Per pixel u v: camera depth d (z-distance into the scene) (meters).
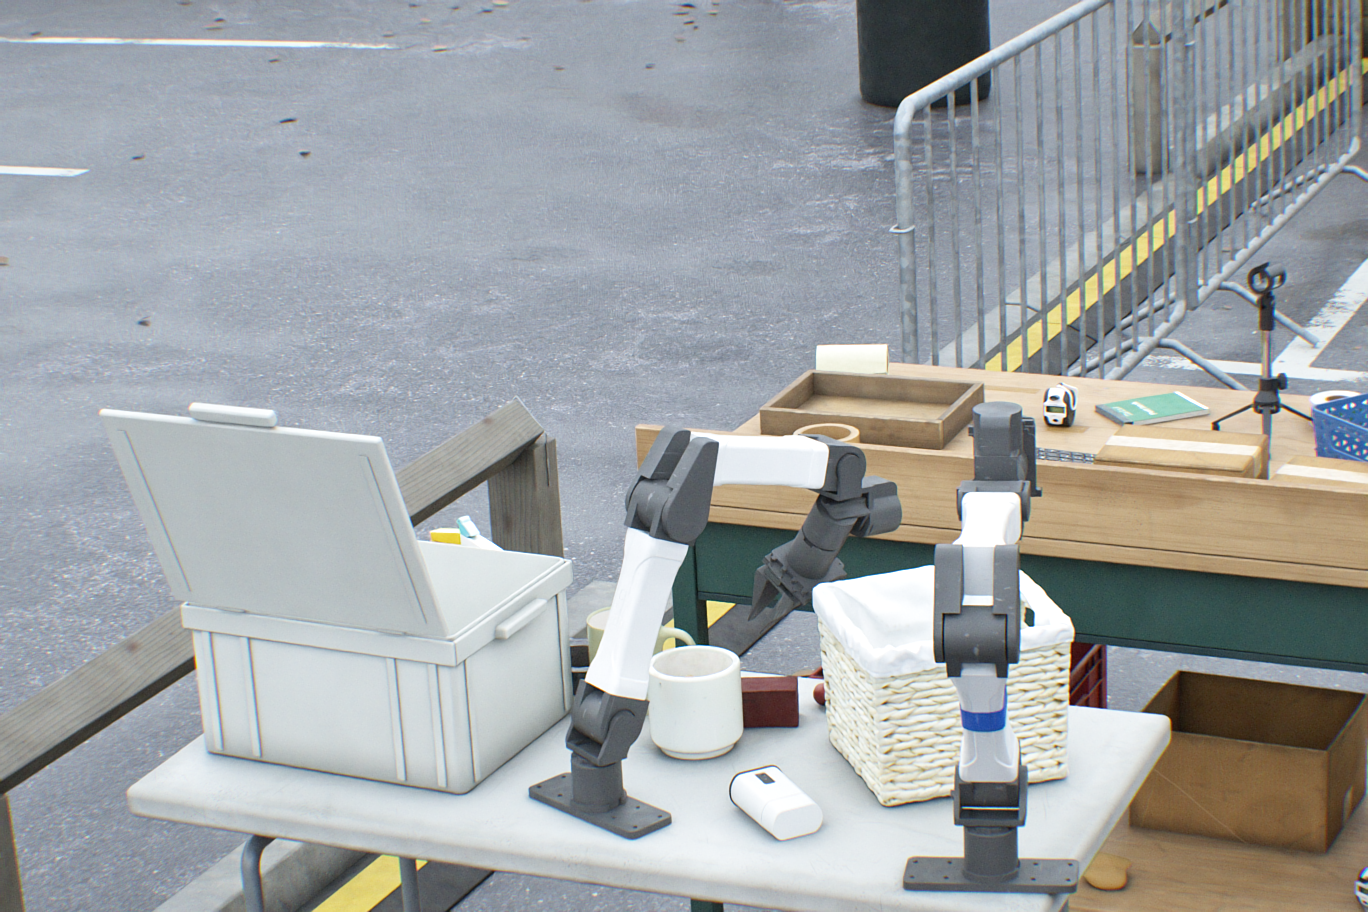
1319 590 4.184
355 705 3.845
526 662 3.927
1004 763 3.426
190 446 3.688
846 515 3.845
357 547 3.684
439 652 3.754
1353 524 4.097
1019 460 3.606
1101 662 4.904
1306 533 4.130
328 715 3.869
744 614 6.365
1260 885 4.525
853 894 3.507
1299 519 4.128
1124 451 4.331
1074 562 4.330
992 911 3.444
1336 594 4.175
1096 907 4.492
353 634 3.804
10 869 4.707
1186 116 7.795
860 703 3.737
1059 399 4.760
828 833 3.656
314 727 3.885
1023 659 3.690
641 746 3.935
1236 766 4.632
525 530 6.280
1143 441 4.368
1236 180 9.766
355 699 3.842
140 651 5.057
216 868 5.154
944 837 3.627
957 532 4.356
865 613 3.878
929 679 3.663
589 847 3.654
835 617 3.763
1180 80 7.679
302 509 3.679
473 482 6.038
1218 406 4.842
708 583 4.597
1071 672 4.785
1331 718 4.797
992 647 3.271
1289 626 4.219
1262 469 4.341
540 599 3.917
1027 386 4.997
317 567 3.740
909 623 3.893
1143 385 4.970
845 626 3.726
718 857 3.609
